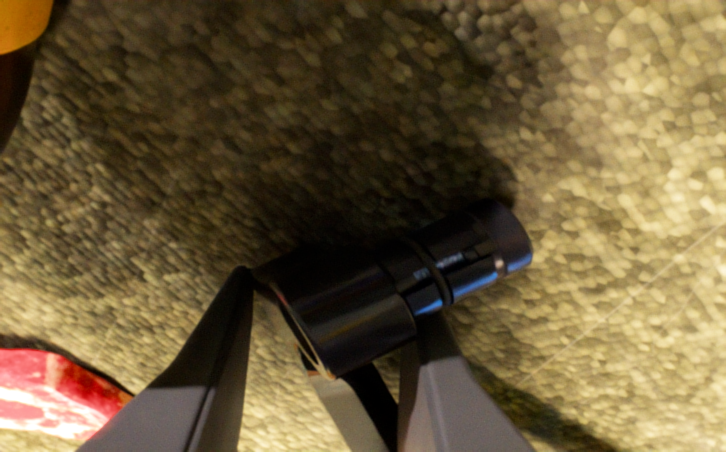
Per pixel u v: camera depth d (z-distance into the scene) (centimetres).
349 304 11.6
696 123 11.8
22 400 18.5
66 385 18.2
